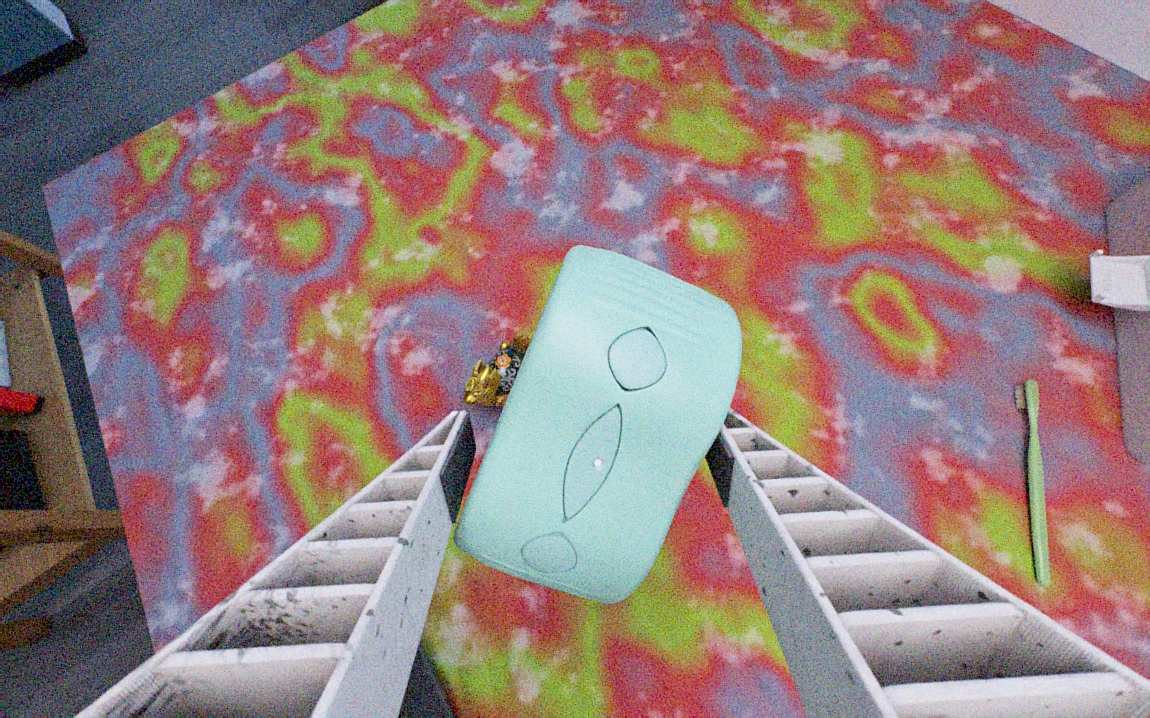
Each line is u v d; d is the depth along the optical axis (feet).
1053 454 1.303
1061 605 1.170
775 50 2.029
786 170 1.776
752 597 1.247
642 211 1.773
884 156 1.753
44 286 5.869
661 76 2.042
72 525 3.450
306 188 2.008
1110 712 0.186
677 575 1.286
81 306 1.887
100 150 6.780
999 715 0.184
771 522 0.270
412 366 1.623
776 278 1.604
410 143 2.047
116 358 1.769
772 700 1.158
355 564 0.272
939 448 1.340
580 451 0.344
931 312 1.499
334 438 1.550
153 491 1.546
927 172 1.705
